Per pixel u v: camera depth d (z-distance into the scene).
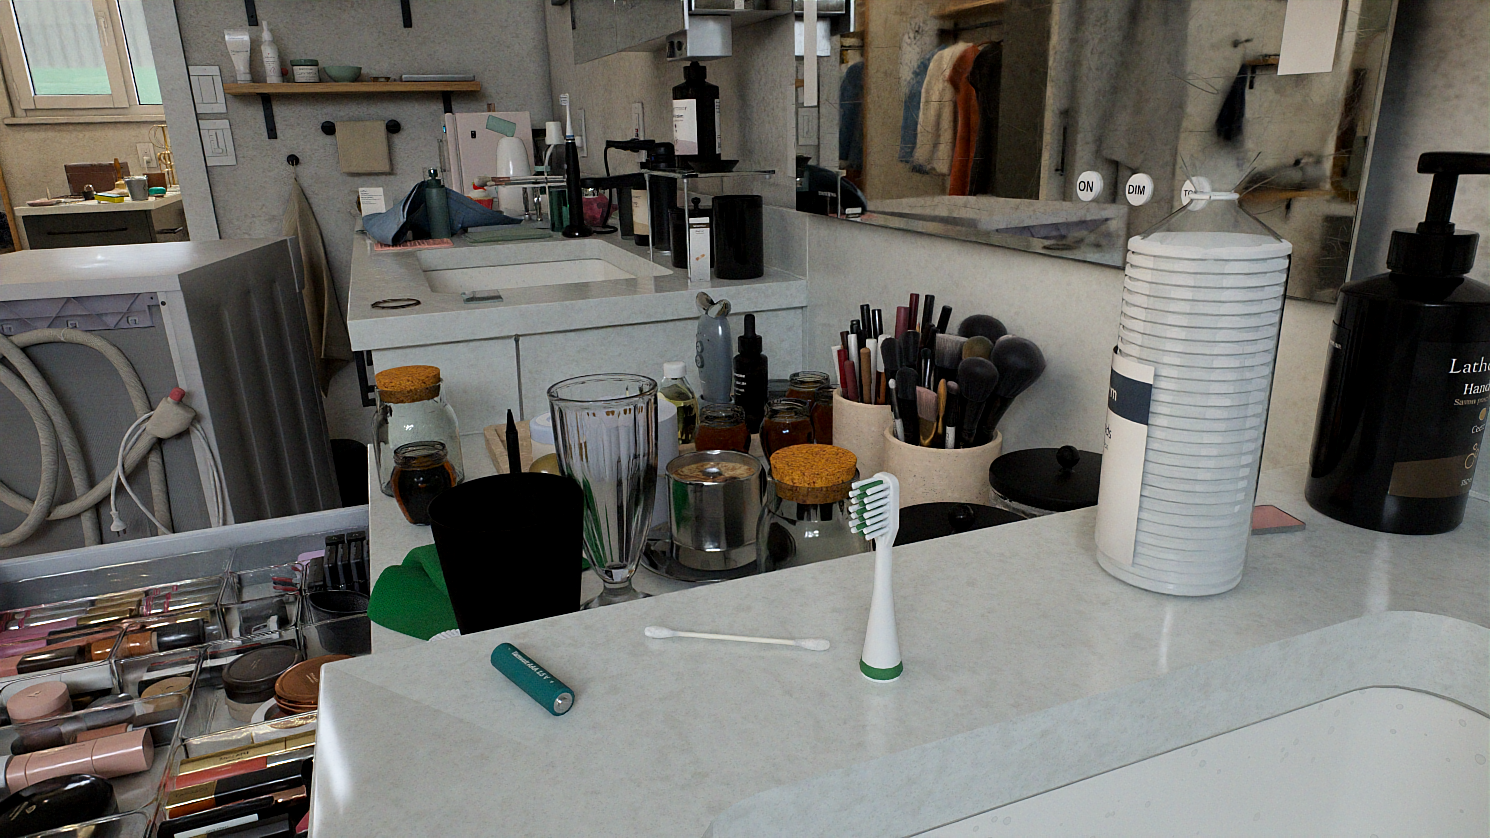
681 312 1.168
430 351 1.085
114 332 1.651
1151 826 0.365
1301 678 0.372
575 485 0.573
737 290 1.188
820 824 0.299
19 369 1.598
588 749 0.308
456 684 0.346
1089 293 0.735
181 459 1.735
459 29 2.579
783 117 1.249
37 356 1.646
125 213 3.667
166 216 3.963
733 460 0.801
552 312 1.109
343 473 2.565
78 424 1.690
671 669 0.352
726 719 0.321
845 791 0.299
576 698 0.335
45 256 2.004
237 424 1.828
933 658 0.354
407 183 2.638
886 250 1.019
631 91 1.920
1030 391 0.820
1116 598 0.395
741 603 0.399
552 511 0.593
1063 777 0.336
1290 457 0.587
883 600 0.334
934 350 0.875
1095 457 0.695
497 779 0.295
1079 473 0.664
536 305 1.100
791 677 0.345
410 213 1.775
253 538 1.036
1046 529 0.463
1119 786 0.352
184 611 0.944
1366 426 0.443
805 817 0.296
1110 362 0.723
